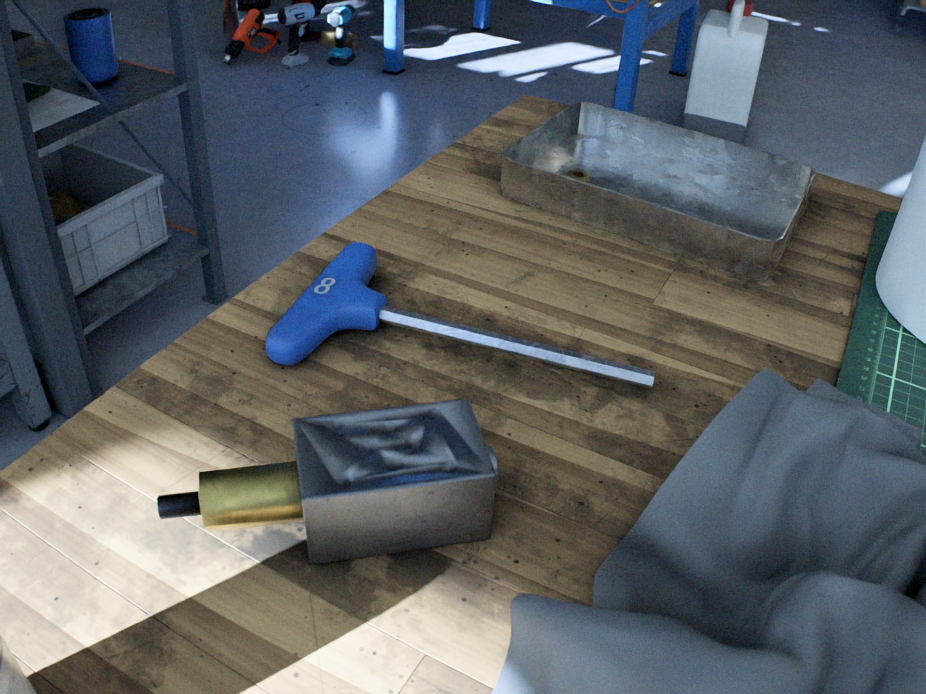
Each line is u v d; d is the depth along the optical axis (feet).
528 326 1.517
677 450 1.272
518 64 11.088
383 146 8.735
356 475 1.028
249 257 6.877
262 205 7.606
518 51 11.556
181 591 1.021
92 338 5.908
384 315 1.465
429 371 1.402
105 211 5.377
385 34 10.296
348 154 8.547
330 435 1.083
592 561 1.095
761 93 10.797
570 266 1.688
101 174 6.085
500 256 1.706
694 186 2.003
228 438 1.251
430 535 1.084
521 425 1.306
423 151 8.670
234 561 1.066
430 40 11.800
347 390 1.354
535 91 10.269
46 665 0.916
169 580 1.033
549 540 1.122
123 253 5.700
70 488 1.146
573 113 2.176
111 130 8.935
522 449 1.263
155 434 1.248
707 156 2.069
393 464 1.063
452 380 1.386
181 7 4.951
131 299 5.462
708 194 1.972
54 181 6.319
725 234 1.660
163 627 0.975
